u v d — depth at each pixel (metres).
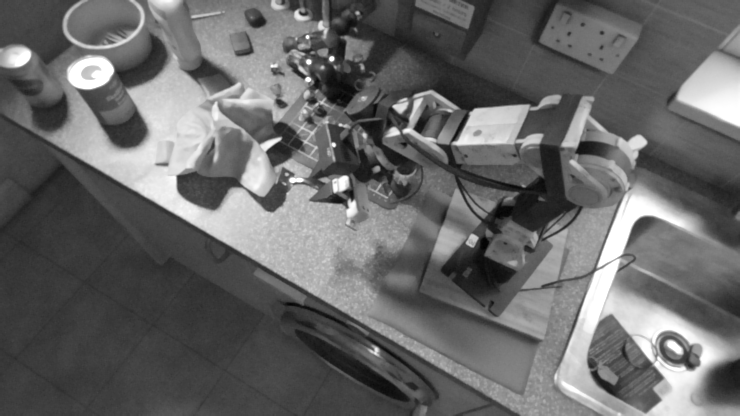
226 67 1.048
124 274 1.753
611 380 0.954
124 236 1.817
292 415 1.585
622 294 1.062
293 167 0.949
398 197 0.932
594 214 0.950
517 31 0.947
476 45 1.023
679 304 1.061
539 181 0.669
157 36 1.072
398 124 0.630
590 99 0.544
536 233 0.732
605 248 0.914
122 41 0.958
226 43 1.078
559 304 0.862
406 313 0.834
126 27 1.073
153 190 0.905
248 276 1.216
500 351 0.817
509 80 1.053
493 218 0.742
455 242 0.887
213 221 0.886
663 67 0.857
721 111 0.863
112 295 1.716
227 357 1.650
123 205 1.310
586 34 0.839
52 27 1.621
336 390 1.628
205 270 1.484
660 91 0.896
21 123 0.949
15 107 0.964
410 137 0.627
